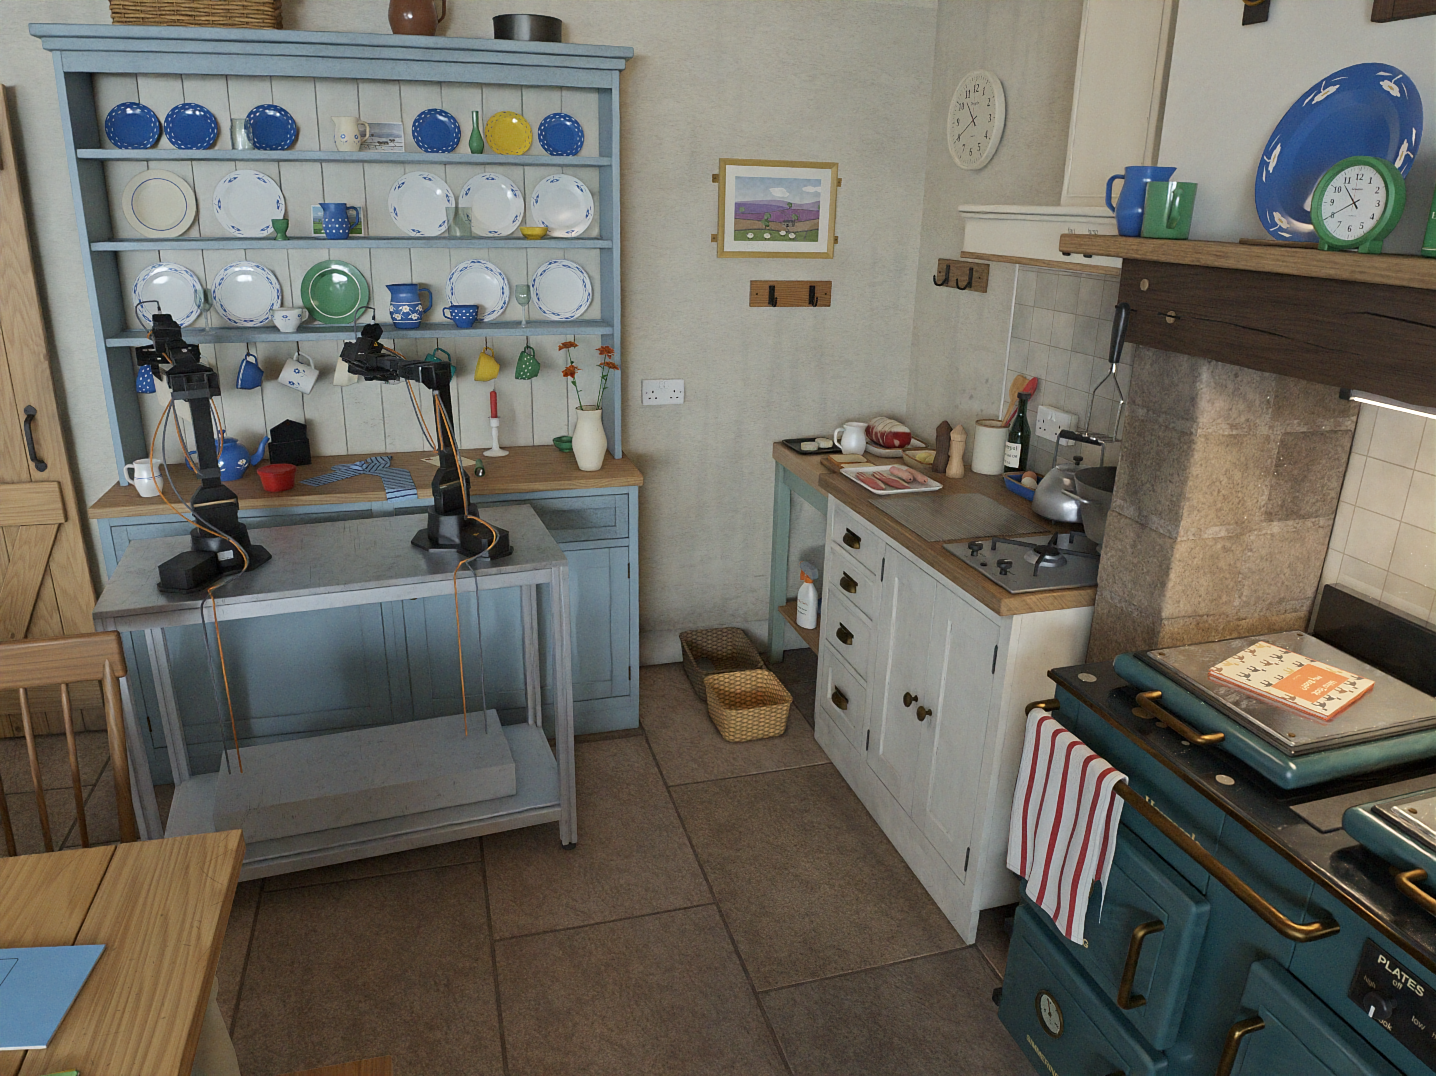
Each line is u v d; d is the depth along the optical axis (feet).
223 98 8.724
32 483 9.052
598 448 9.535
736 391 11.147
